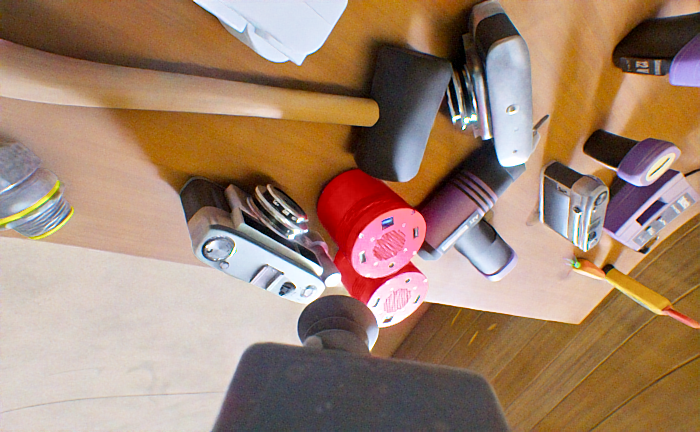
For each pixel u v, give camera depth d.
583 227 0.496
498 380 1.941
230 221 0.266
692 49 0.382
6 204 0.217
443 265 0.540
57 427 1.571
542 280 0.724
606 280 0.851
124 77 0.220
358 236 0.308
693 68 0.386
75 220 0.281
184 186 0.299
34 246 1.115
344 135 0.342
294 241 0.304
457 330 2.181
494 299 0.678
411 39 0.317
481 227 0.444
